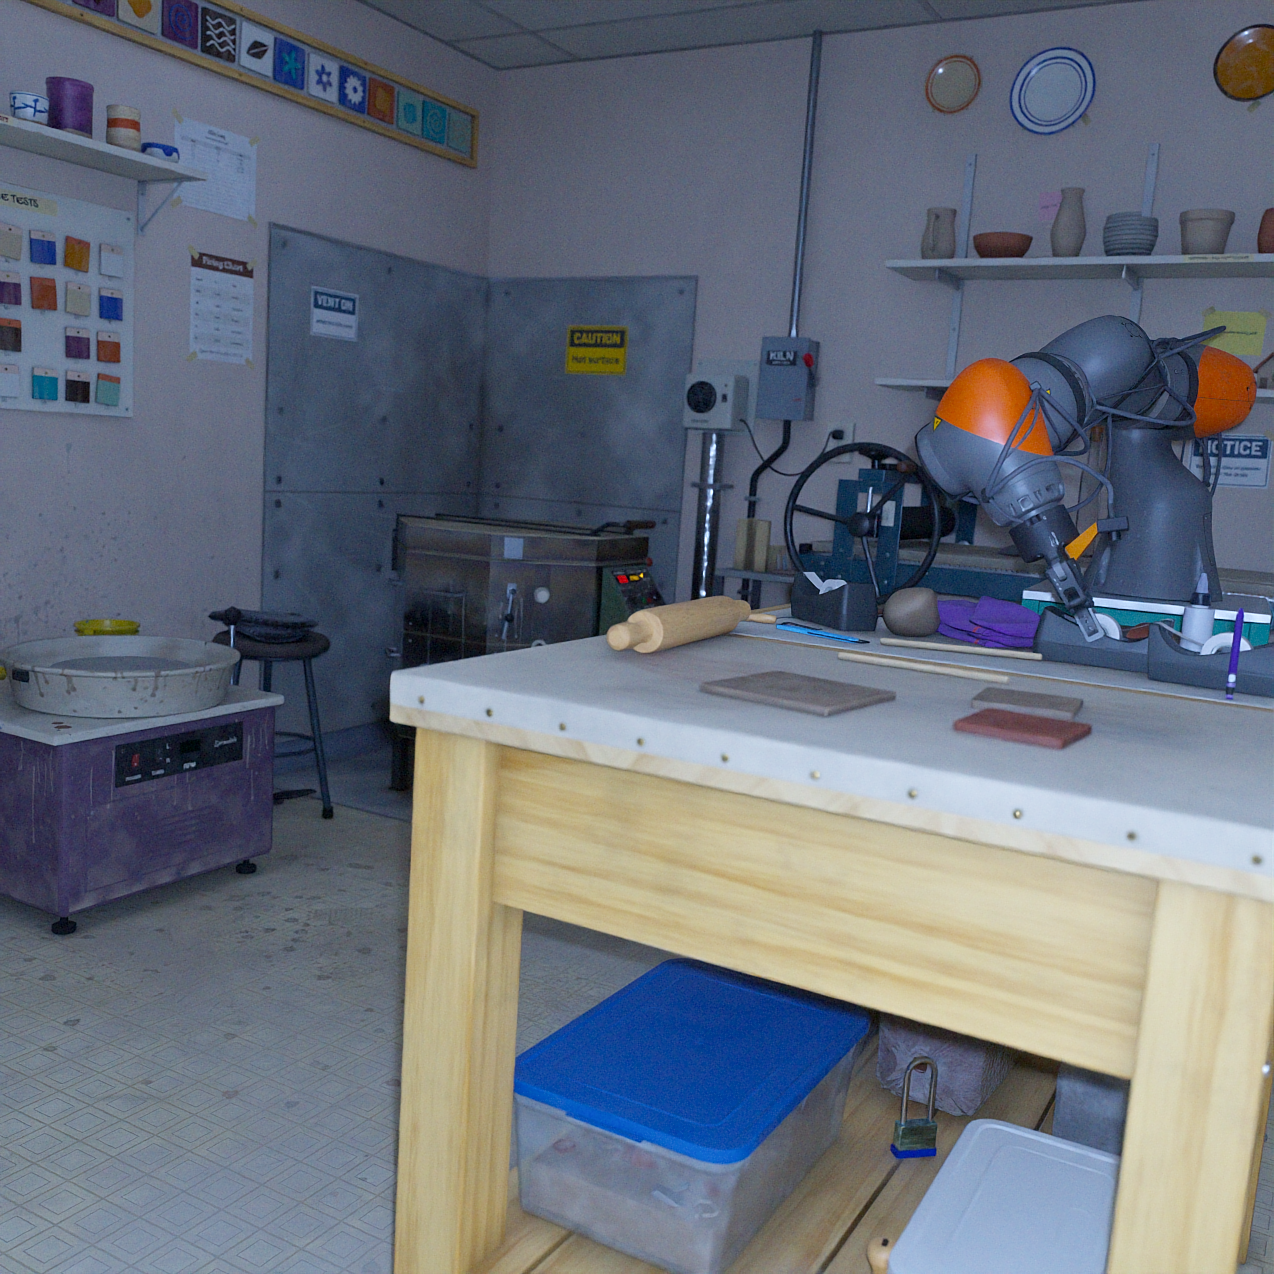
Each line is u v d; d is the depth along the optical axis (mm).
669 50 4051
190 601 3531
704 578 4067
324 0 3675
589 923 1190
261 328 3627
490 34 4020
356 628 4108
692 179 4071
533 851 1215
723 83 3988
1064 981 977
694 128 4051
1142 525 2216
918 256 3736
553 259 4354
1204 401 2111
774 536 4044
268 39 3493
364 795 3723
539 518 4458
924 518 3403
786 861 1084
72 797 2528
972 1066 1655
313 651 3388
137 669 2813
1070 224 3348
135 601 3371
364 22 3823
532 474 4456
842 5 3561
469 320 4409
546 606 3491
